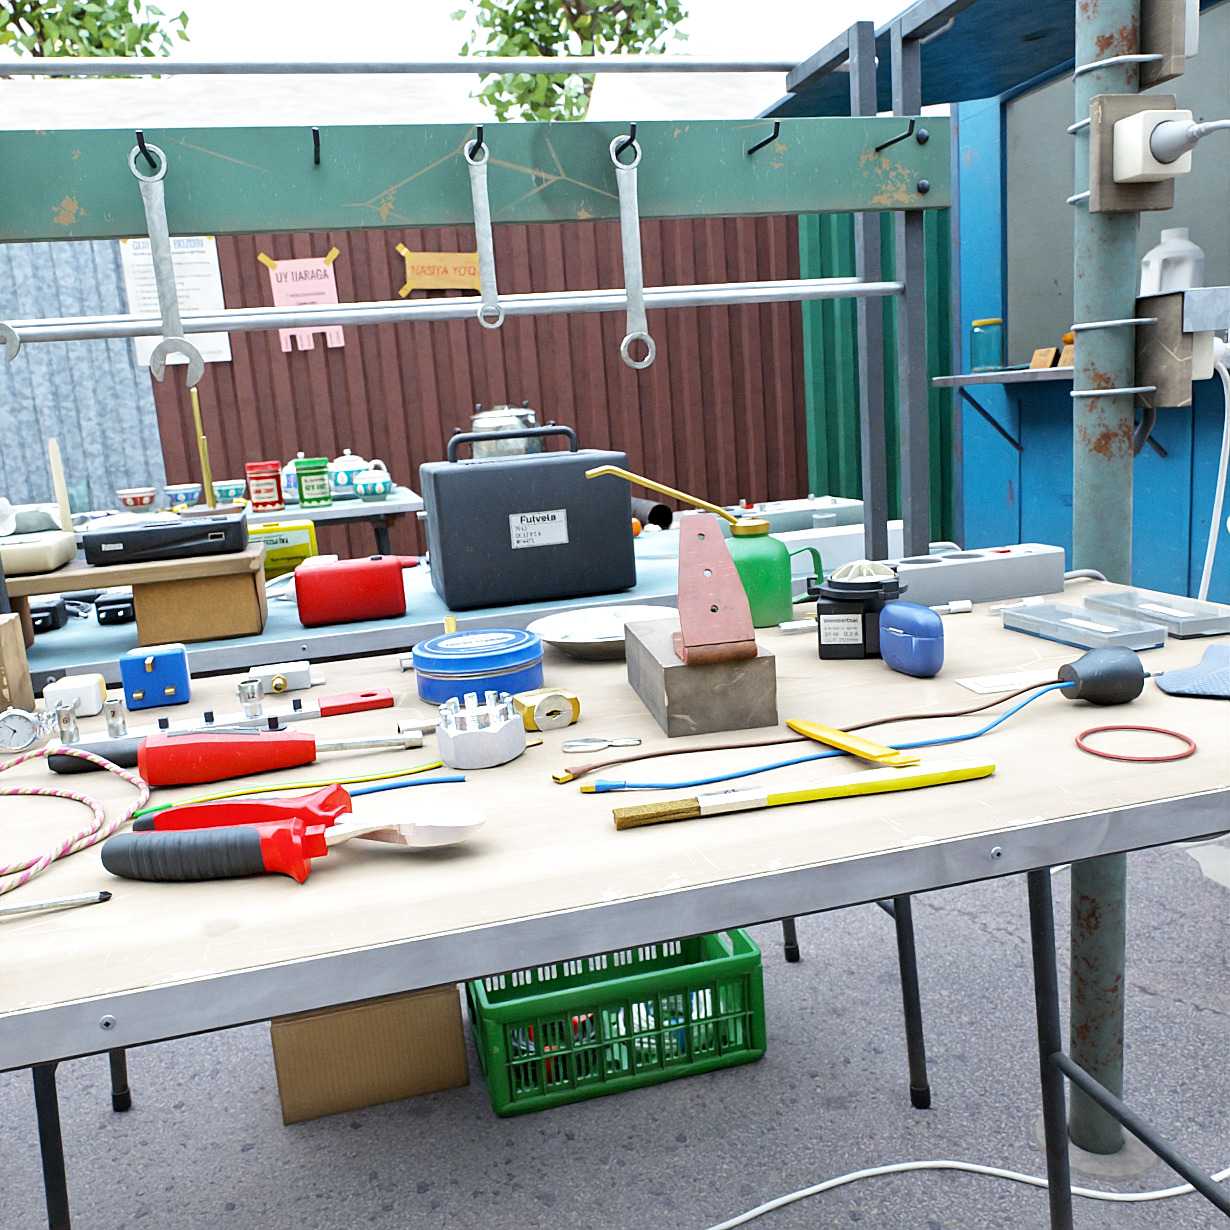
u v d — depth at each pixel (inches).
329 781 24.86
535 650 31.48
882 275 169.60
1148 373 46.00
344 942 17.28
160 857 19.86
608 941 18.10
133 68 42.89
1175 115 41.85
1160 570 119.16
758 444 168.52
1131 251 44.96
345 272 149.59
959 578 39.11
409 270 151.31
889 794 21.75
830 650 32.81
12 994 16.43
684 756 25.03
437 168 35.82
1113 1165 51.83
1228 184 156.44
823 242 166.36
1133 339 45.86
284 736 26.16
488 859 20.08
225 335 146.98
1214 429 109.64
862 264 45.08
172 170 33.91
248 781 25.64
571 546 46.24
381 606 45.08
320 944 17.27
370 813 22.91
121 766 27.37
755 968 60.99
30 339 34.47
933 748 24.27
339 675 35.84
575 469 45.73
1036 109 147.25
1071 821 20.01
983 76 122.97
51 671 40.68
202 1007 16.59
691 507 168.10
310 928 17.85
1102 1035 51.52
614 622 38.50
